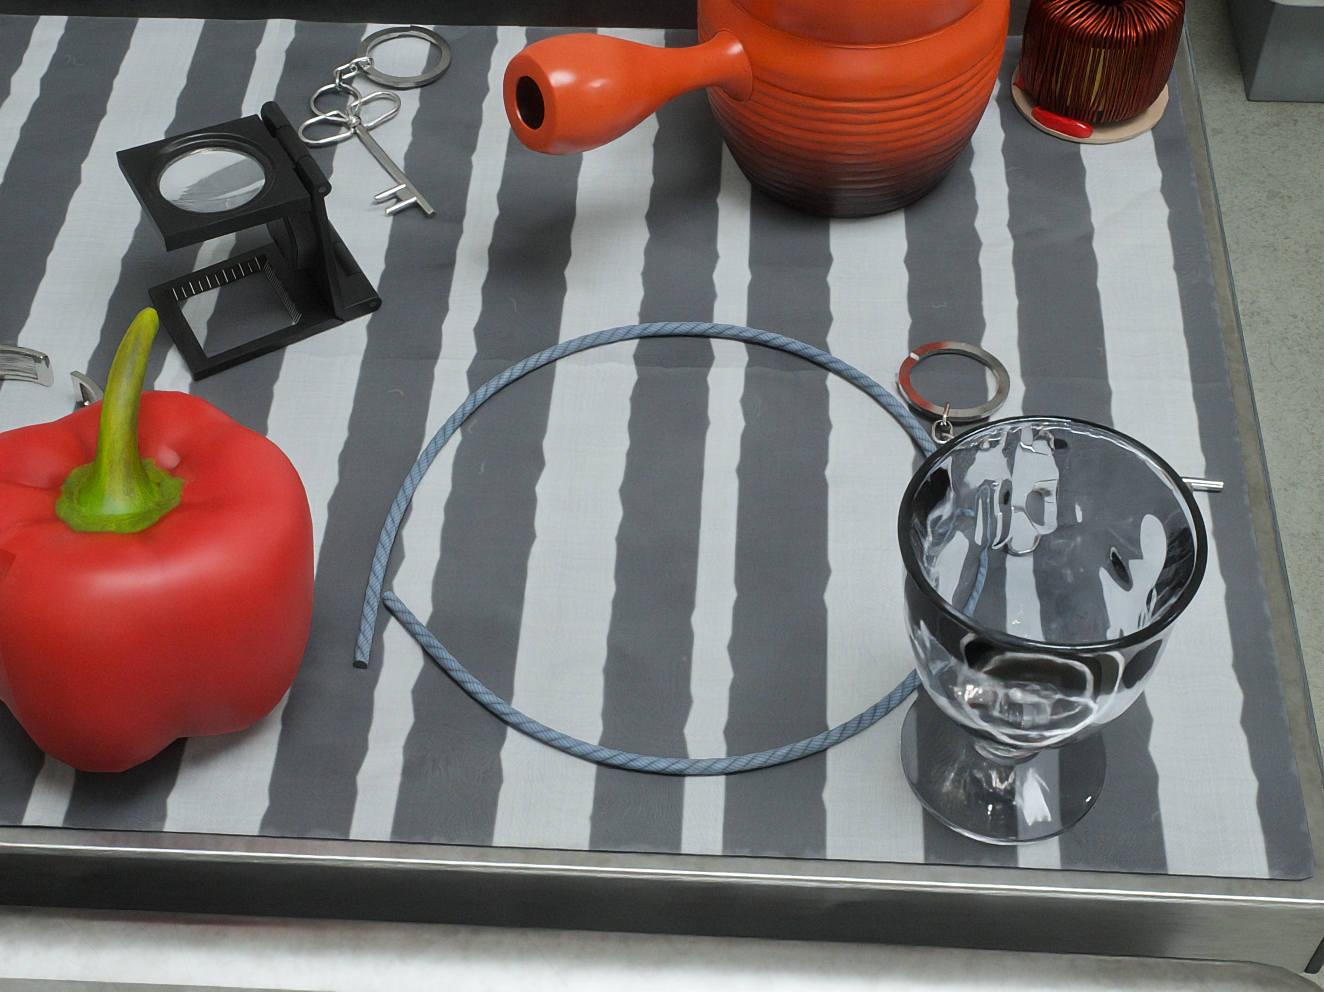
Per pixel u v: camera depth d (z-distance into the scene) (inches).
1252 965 15.80
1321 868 16.35
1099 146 22.25
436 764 17.14
